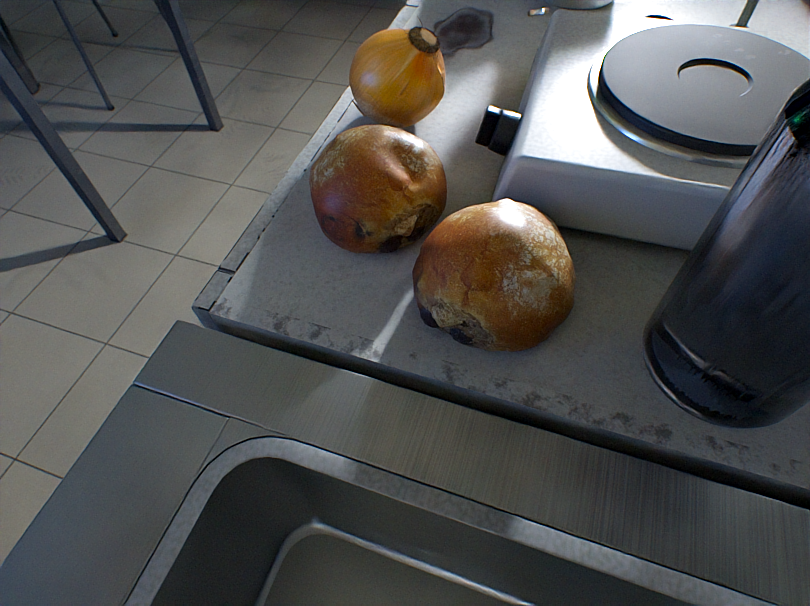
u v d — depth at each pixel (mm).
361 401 299
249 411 297
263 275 358
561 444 279
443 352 318
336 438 286
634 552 247
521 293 280
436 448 281
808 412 287
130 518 265
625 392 298
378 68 397
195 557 273
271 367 314
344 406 297
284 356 318
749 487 284
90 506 269
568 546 250
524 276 280
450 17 568
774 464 269
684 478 266
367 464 278
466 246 289
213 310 341
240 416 296
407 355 316
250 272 360
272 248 373
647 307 332
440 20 564
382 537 368
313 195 356
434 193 352
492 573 336
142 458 283
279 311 340
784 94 334
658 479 267
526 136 336
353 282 353
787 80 343
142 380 312
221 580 311
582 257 359
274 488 327
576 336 321
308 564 392
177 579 261
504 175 342
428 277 301
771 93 336
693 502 259
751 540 248
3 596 246
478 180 410
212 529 284
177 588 263
